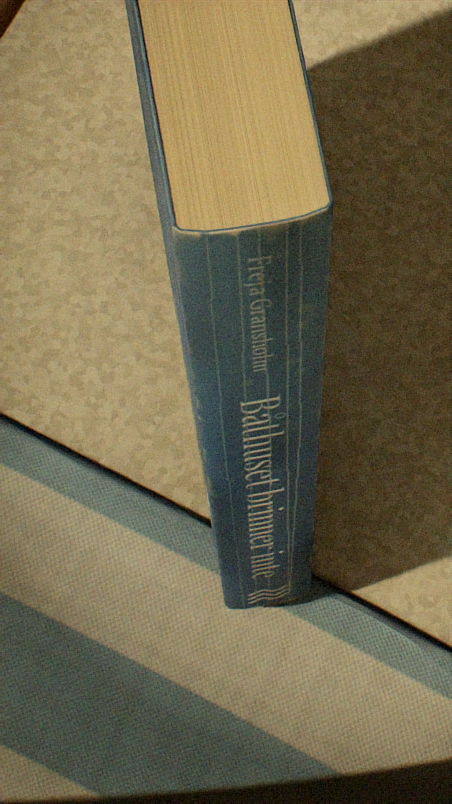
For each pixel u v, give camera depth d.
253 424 0.234
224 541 0.289
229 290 0.190
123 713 0.337
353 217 0.377
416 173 0.381
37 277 0.368
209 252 0.180
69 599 0.344
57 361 0.362
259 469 0.254
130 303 0.367
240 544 0.291
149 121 0.230
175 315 0.367
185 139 0.180
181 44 0.185
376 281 0.373
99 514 0.350
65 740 0.335
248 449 0.244
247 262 0.184
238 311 0.196
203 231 0.176
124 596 0.345
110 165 0.377
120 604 0.344
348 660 0.344
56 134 0.379
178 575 0.347
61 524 0.349
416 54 0.391
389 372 0.366
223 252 0.181
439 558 0.354
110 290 0.368
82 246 0.371
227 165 0.179
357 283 0.372
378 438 0.361
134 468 0.356
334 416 0.362
